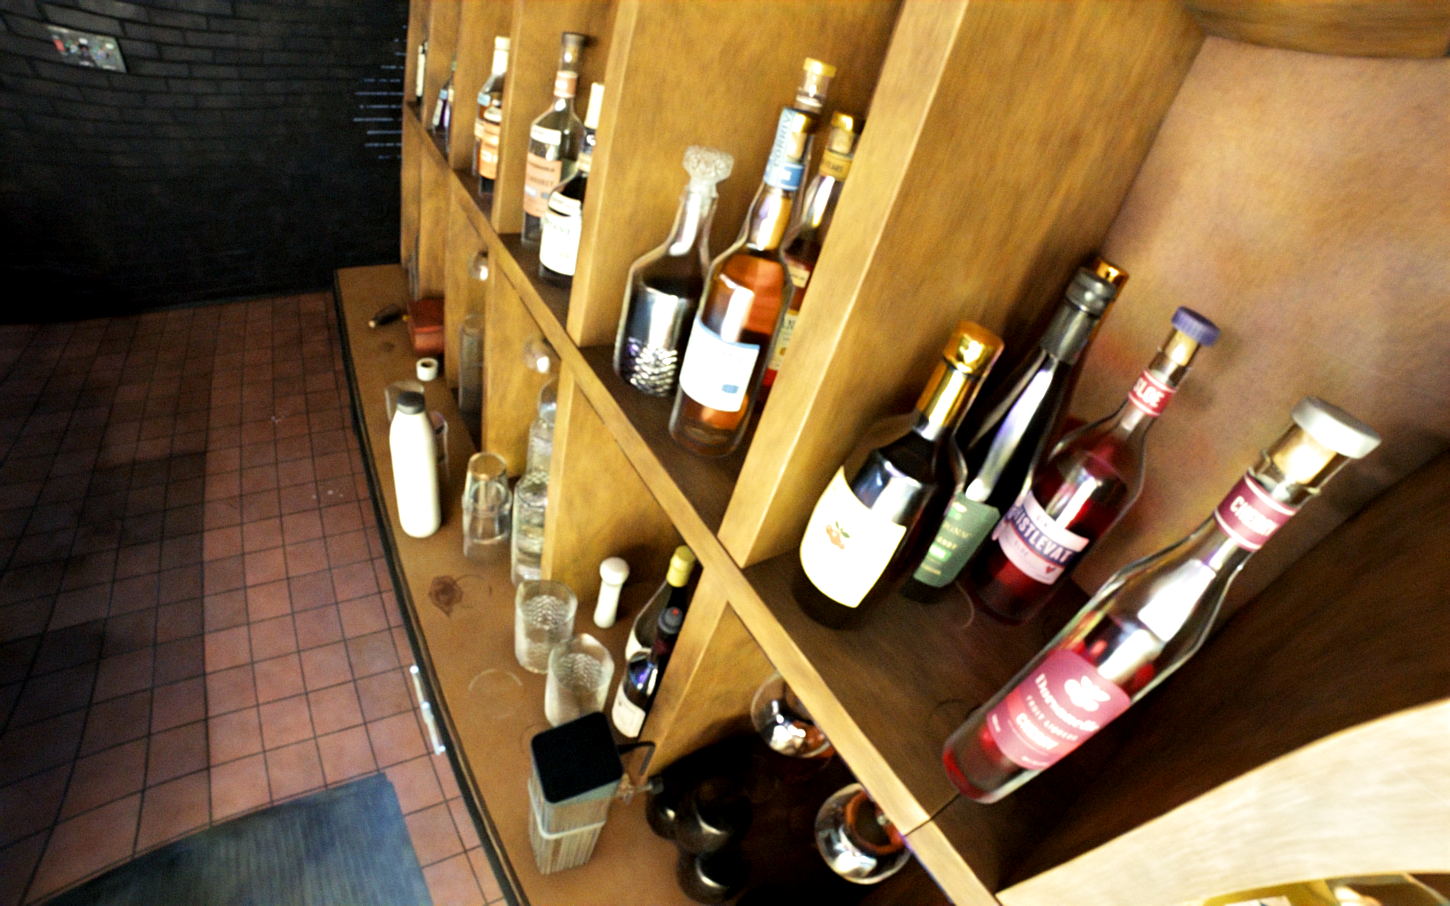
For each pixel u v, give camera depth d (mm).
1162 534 492
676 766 818
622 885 693
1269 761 189
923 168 309
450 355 1375
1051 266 465
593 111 693
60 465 1829
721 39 546
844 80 651
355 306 1606
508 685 890
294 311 3006
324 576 1866
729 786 668
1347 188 337
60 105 2016
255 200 2695
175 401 2257
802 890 731
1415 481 313
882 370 416
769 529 475
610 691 928
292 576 1825
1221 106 388
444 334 1371
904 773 375
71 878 1064
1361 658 198
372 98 2733
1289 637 277
